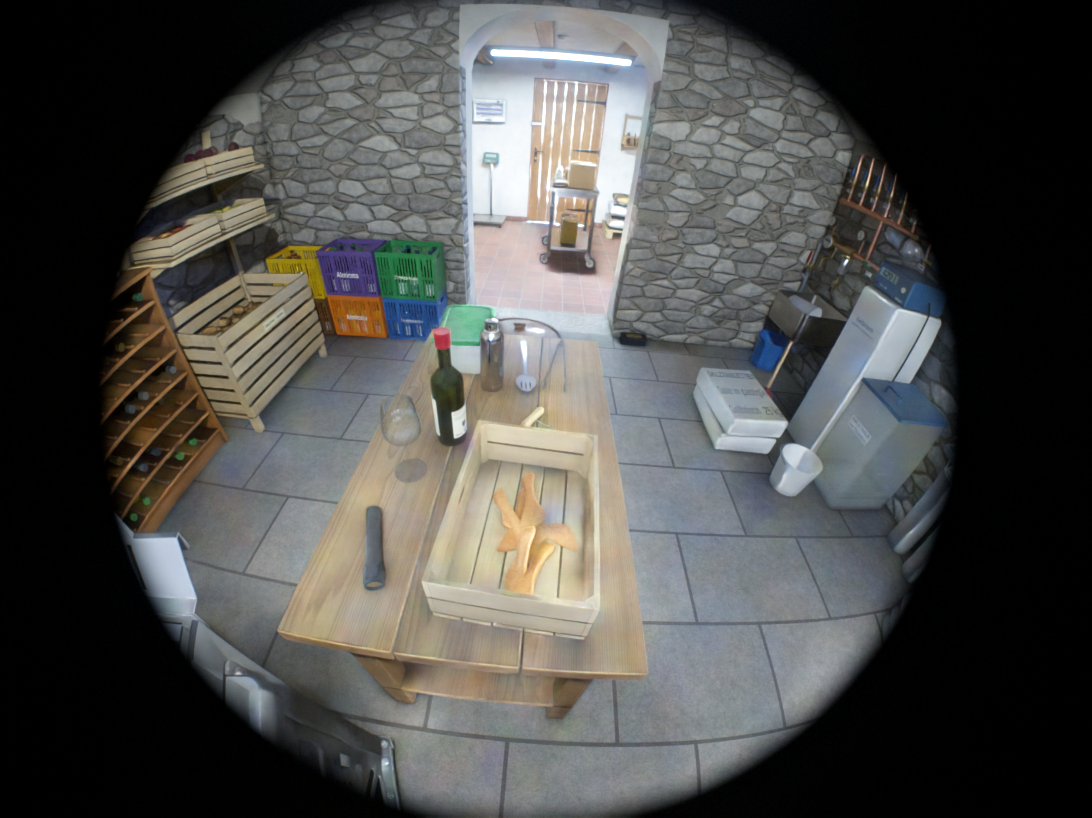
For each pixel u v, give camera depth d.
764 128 2.054
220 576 1.323
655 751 0.997
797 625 1.307
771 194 2.294
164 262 1.366
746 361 2.870
